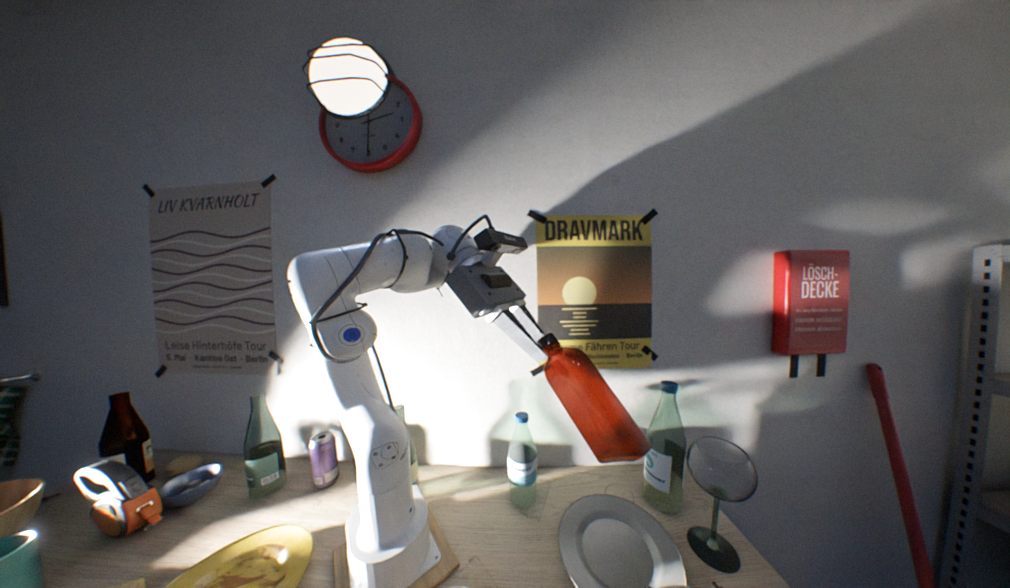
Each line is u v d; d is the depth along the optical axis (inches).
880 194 21.50
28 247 24.08
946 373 22.01
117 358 24.29
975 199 21.23
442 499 19.29
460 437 23.54
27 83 23.31
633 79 21.73
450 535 16.14
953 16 20.55
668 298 22.49
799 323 20.68
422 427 23.60
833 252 20.36
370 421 13.61
